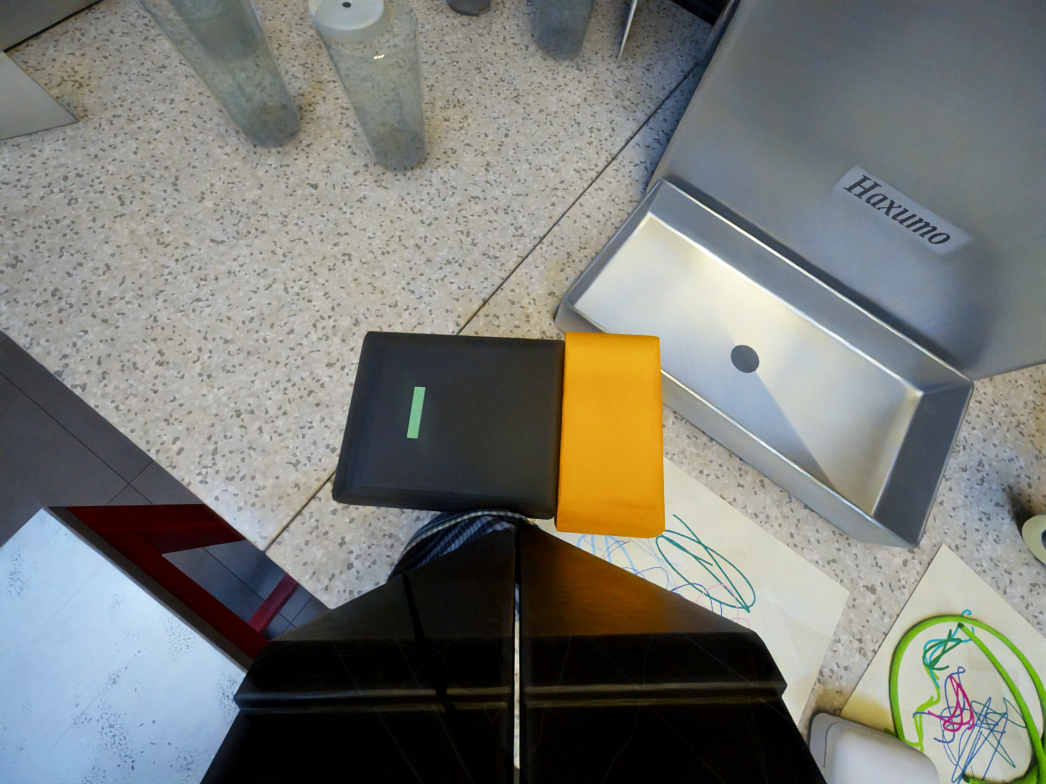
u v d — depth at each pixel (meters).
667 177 0.361
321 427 0.309
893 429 0.351
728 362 0.353
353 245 0.357
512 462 0.143
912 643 0.307
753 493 0.329
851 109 0.247
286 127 0.386
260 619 0.851
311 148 0.382
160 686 0.281
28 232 0.330
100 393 0.300
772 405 0.346
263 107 0.390
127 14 0.406
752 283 0.380
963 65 0.207
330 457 0.304
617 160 0.416
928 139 0.237
